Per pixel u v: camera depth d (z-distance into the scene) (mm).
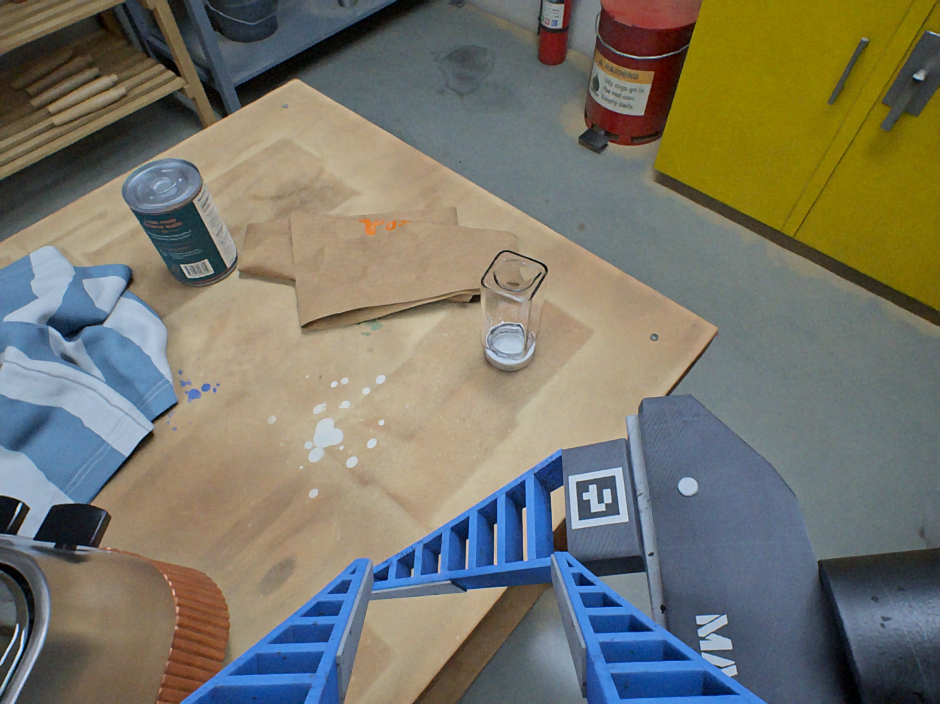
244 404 513
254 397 517
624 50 1789
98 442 480
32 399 472
